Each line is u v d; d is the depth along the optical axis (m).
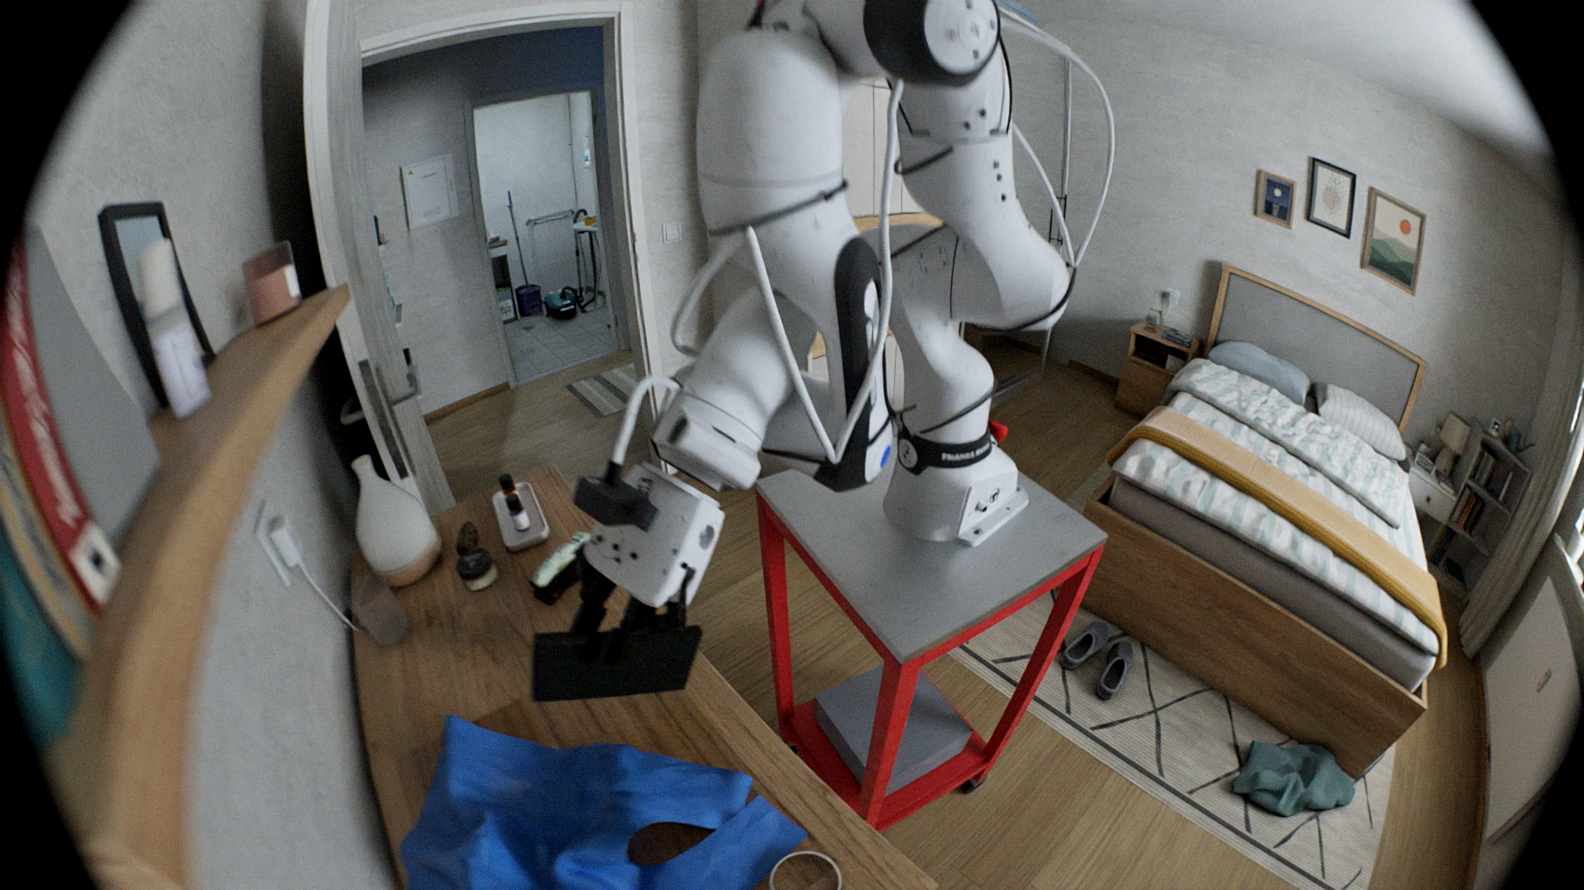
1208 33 1.590
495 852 0.318
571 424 2.891
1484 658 0.712
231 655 0.243
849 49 0.282
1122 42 2.061
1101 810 1.055
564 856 0.321
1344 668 0.866
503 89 2.384
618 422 2.886
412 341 2.769
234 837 0.127
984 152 0.390
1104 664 1.458
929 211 0.464
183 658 0.061
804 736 1.133
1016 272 0.487
